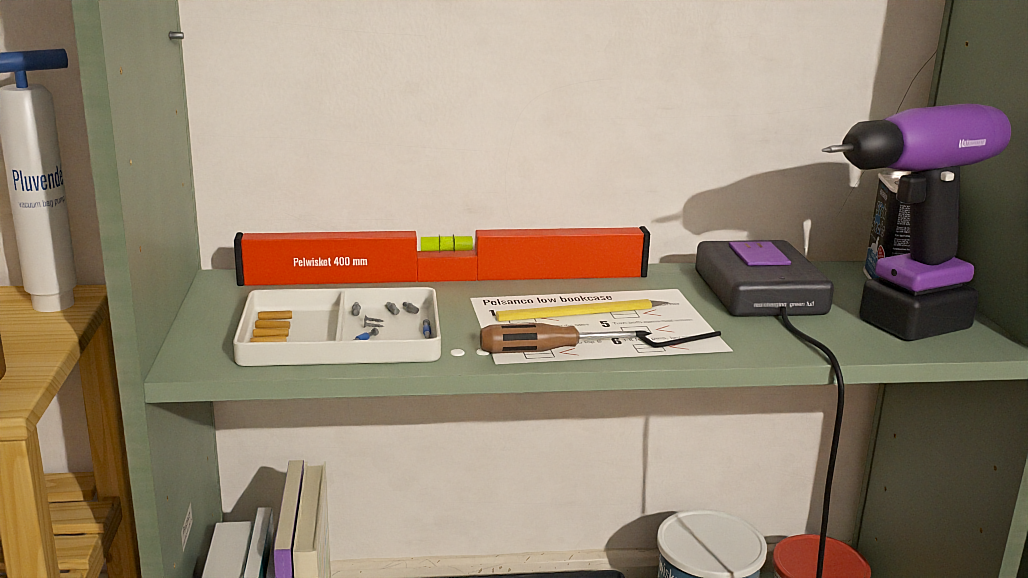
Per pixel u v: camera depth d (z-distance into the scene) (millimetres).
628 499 1267
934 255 933
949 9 1054
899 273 932
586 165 1107
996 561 986
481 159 1092
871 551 1246
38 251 972
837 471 1285
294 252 1015
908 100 1119
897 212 1020
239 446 1184
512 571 1268
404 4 1027
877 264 955
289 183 1080
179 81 982
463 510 1247
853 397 1248
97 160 751
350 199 1093
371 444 1202
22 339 940
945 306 934
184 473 977
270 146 1064
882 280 960
